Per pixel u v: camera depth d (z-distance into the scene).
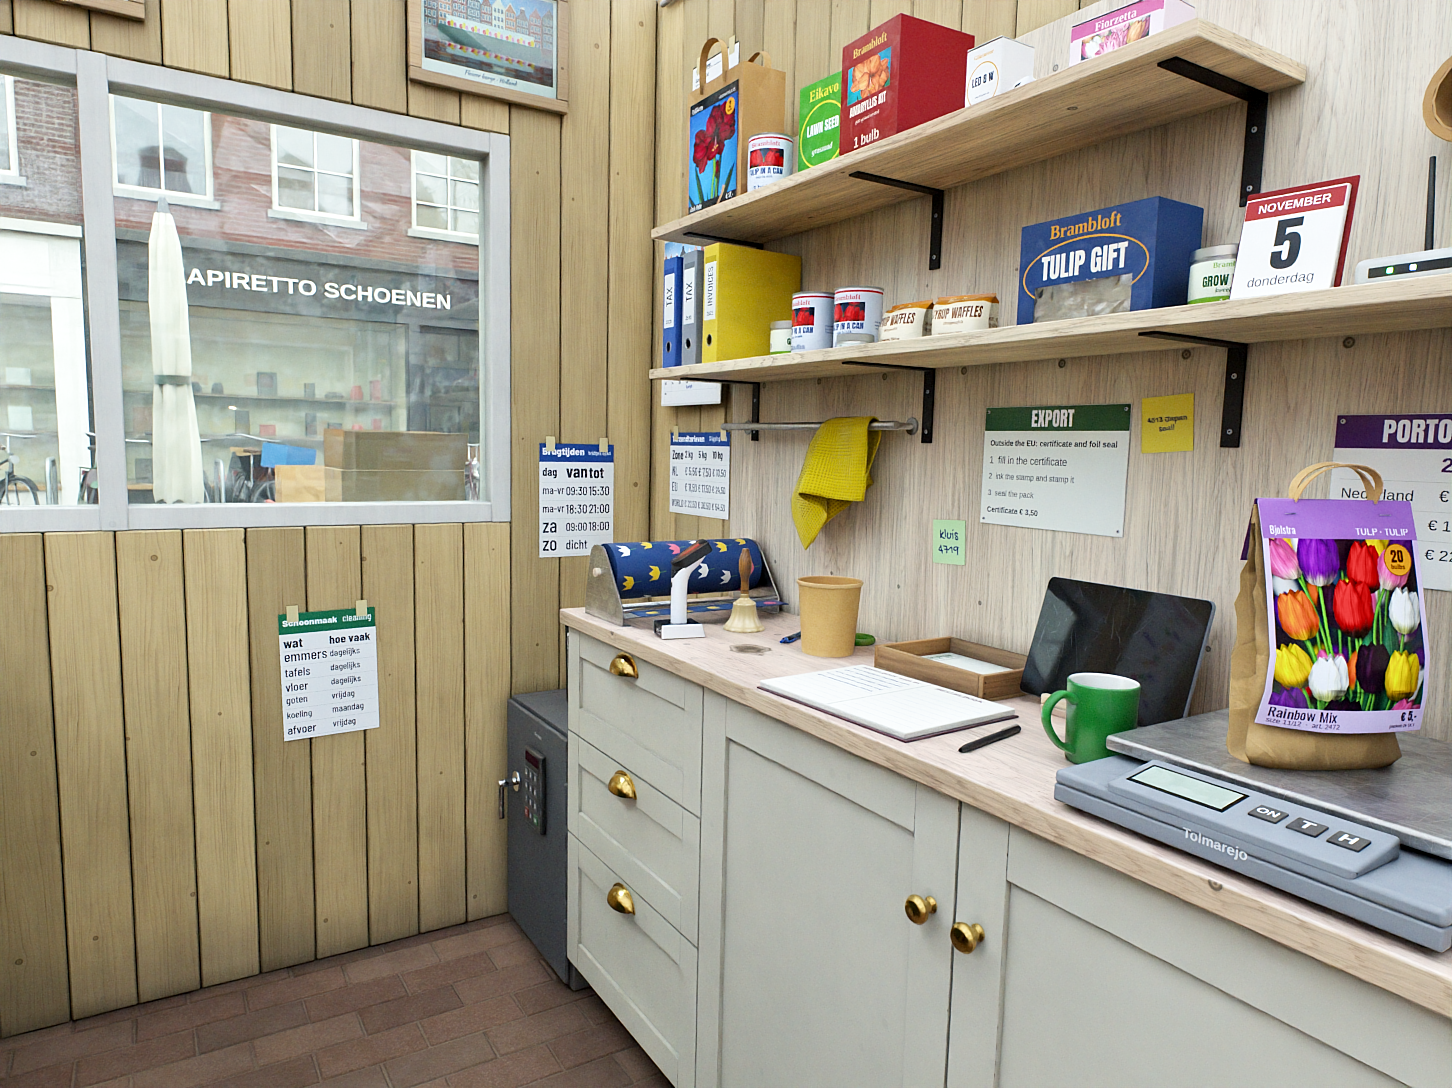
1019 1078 1.027
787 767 1.363
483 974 2.237
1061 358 1.422
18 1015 1.962
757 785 1.446
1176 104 1.194
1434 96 0.956
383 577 2.261
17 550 1.878
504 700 2.457
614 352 2.518
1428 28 1.009
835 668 1.539
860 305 1.633
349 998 2.124
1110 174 1.340
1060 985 0.975
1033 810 0.961
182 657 2.052
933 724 1.194
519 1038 1.996
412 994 2.149
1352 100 1.073
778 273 1.919
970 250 1.567
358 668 2.250
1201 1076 0.847
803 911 1.357
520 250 2.353
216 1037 1.975
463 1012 2.083
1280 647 0.880
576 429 2.483
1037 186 1.447
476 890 2.471
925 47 1.444
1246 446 1.191
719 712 1.518
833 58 1.882
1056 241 1.269
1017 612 1.513
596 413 2.508
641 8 2.455
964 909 1.076
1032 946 1.005
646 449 2.599
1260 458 1.177
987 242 1.535
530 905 2.354
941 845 1.103
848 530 1.864
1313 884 0.744
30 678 1.911
